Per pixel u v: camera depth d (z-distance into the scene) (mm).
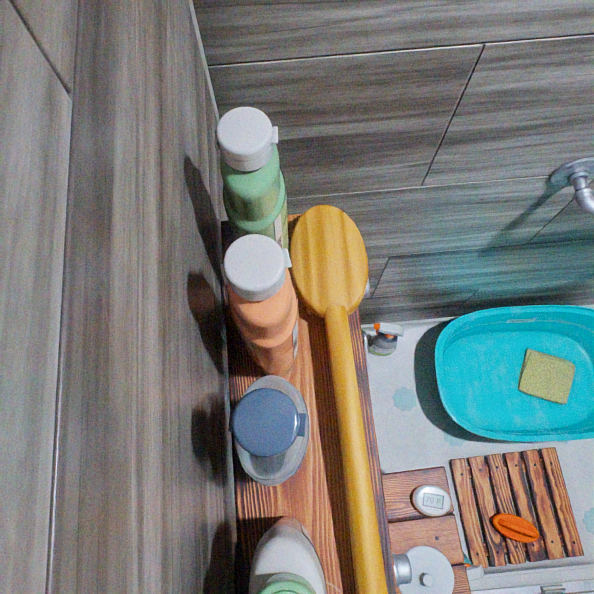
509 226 1034
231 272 289
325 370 481
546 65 597
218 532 376
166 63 337
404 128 689
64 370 144
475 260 1208
